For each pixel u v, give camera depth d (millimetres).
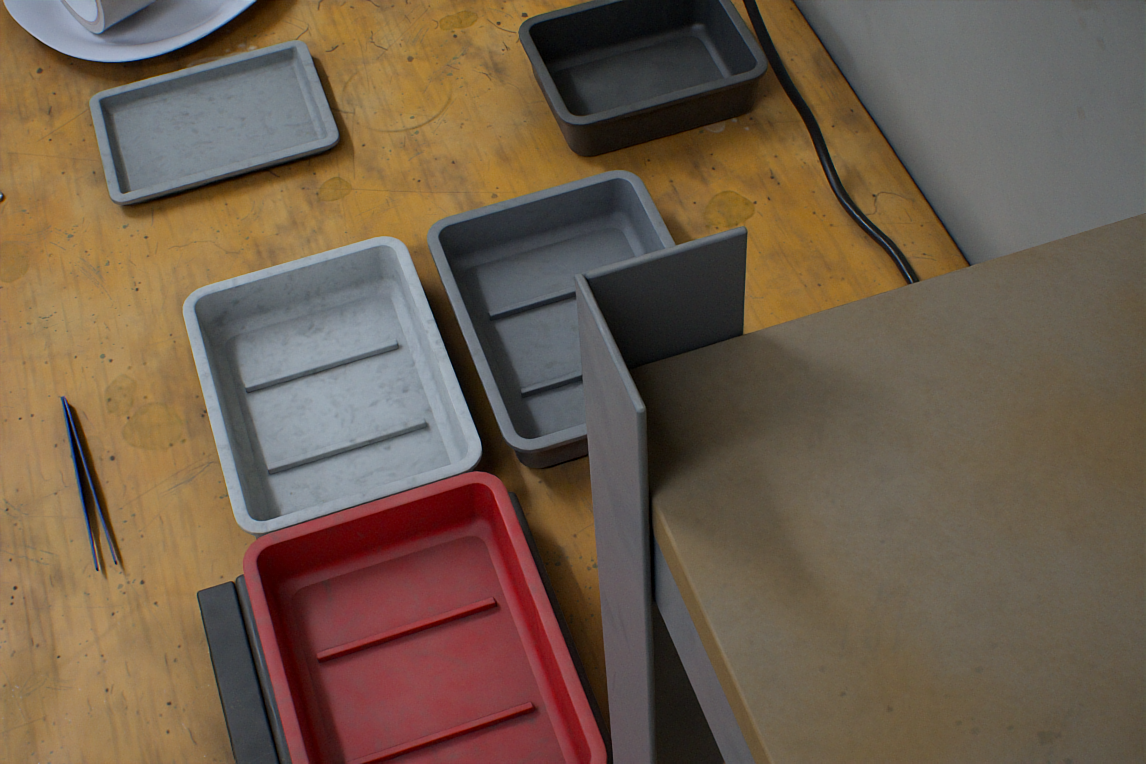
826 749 282
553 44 1075
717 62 1079
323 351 948
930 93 955
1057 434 320
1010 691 287
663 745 481
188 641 840
